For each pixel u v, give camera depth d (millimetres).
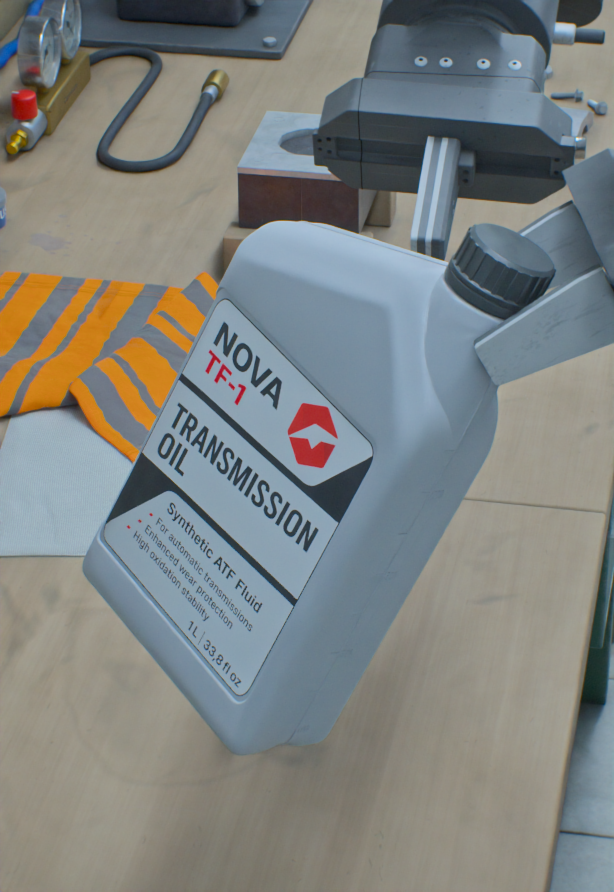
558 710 1421
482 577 1544
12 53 2334
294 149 1922
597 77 2279
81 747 1395
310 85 2269
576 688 1441
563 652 1472
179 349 1776
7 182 2084
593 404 1737
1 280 1914
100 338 1822
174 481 1054
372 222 1998
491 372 944
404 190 1139
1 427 1717
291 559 1003
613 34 2376
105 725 1413
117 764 1381
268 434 1011
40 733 1407
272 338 1009
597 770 2763
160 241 1979
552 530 1592
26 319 1855
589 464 1664
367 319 968
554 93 2232
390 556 998
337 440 982
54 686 1447
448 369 953
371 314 966
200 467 1042
